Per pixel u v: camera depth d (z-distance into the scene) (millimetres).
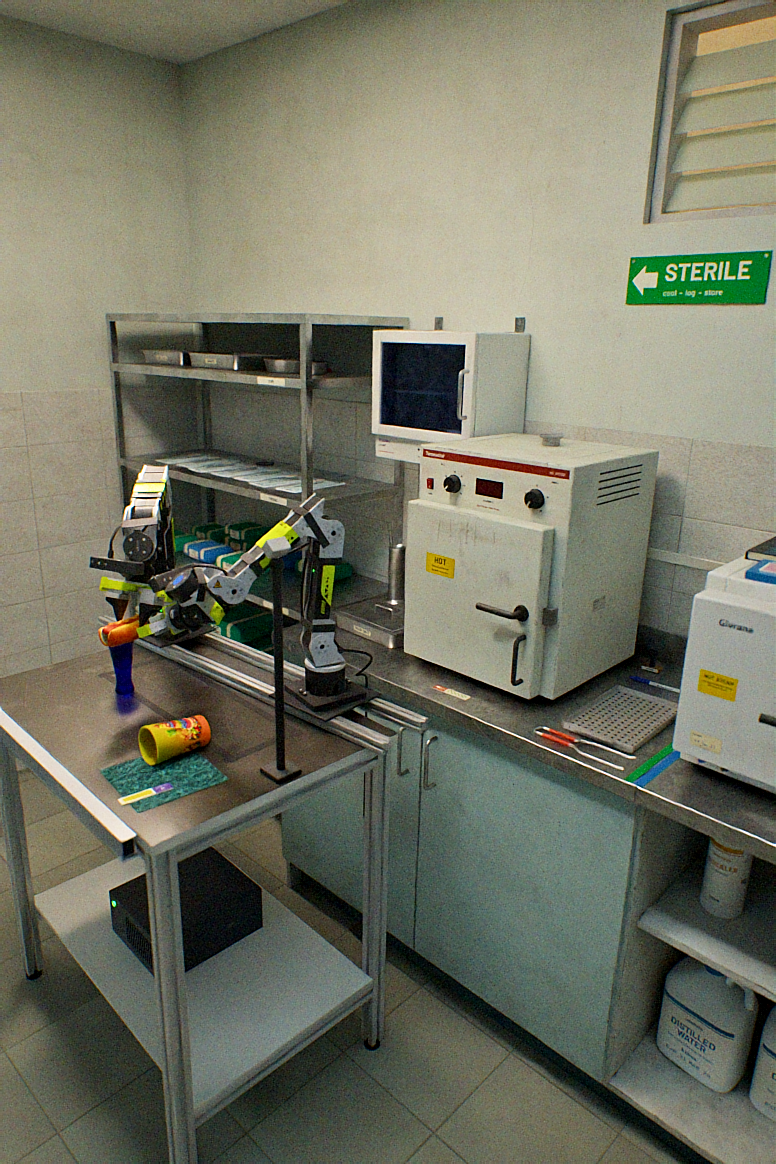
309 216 2744
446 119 2283
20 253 2804
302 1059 1981
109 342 3000
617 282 2029
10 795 2040
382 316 2434
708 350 1906
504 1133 1809
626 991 1755
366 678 1968
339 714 1769
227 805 1482
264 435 3155
